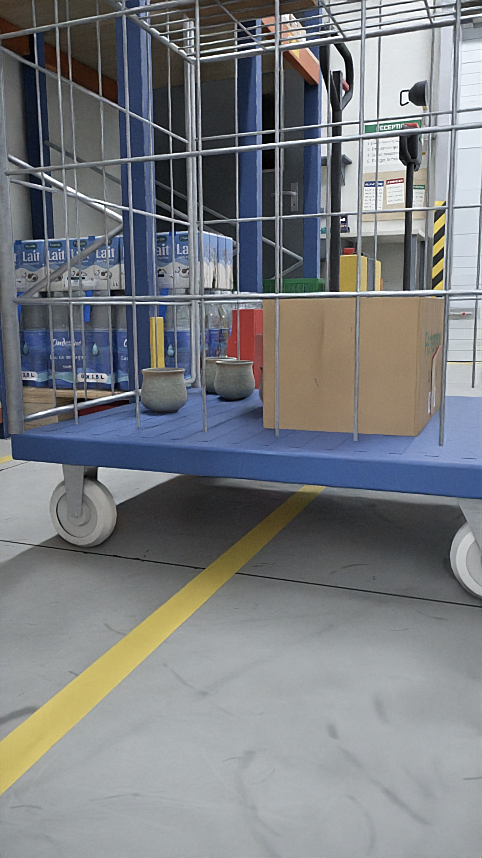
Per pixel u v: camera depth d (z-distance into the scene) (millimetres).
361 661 800
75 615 929
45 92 3112
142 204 1968
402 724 678
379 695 729
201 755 634
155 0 2740
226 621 906
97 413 1343
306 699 723
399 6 5087
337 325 1083
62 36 3088
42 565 1113
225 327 2388
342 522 1319
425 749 639
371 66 5223
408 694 730
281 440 1046
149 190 1977
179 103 4022
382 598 972
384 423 1080
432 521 1319
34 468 1802
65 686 753
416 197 5238
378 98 1499
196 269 1716
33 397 2326
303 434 1094
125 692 740
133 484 1625
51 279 2148
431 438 1049
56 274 2136
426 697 724
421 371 1068
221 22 1417
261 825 547
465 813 558
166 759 629
